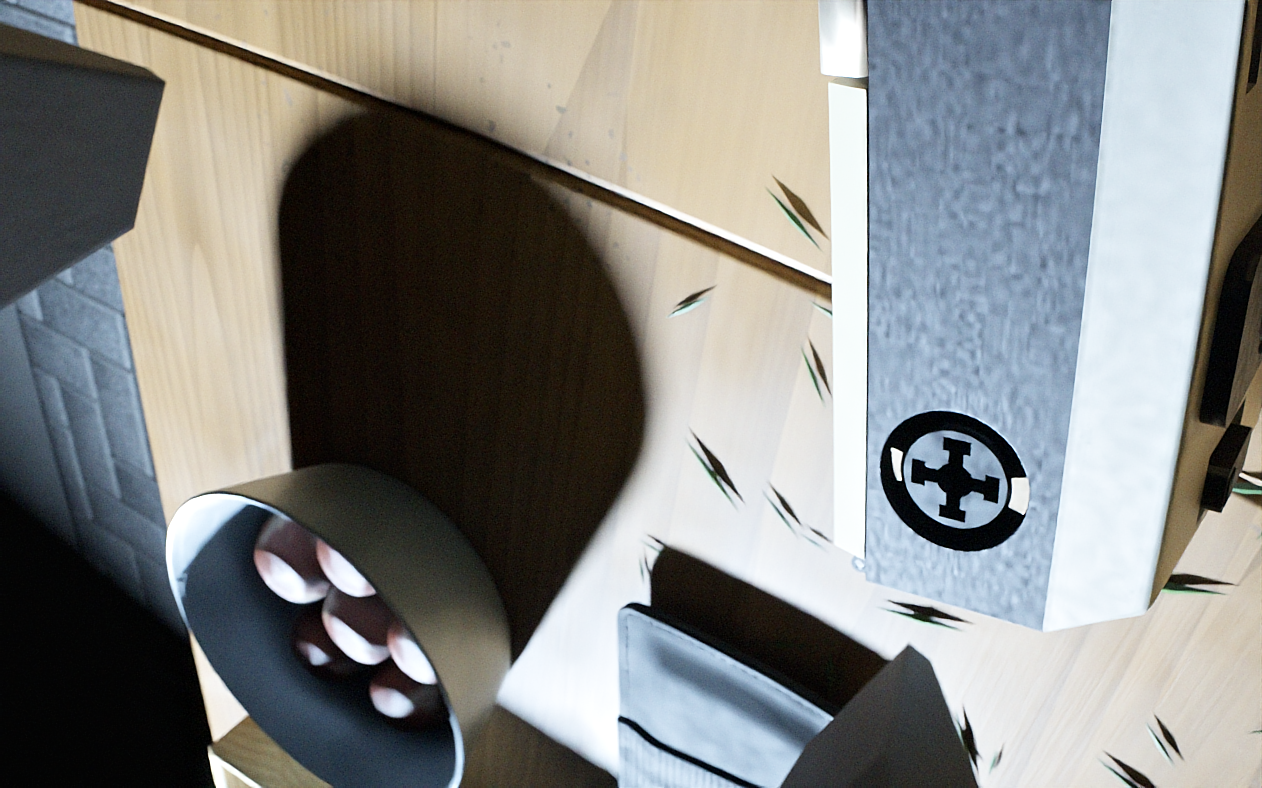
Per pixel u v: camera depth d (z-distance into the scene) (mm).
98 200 66
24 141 58
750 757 310
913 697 57
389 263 288
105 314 1835
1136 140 125
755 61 206
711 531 284
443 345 295
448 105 249
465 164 256
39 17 1497
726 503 276
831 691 293
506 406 296
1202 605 223
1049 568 167
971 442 162
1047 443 155
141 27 283
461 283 279
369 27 246
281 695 393
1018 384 152
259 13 260
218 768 449
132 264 345
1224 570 216
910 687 58
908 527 176
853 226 152
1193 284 132
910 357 159
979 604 178
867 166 146
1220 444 169
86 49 60
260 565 357
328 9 249
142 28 282
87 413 2054
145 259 340
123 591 2410
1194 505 165
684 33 210
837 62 139
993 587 174
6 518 2531
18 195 60
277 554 350
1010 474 164
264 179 293
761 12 200
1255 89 122
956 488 172
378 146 266
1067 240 137
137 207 70
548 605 335
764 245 229
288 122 276
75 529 2373
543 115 237
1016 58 127
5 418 2248
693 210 233
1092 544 161
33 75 55
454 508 332
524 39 228
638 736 332
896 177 144
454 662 319
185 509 333
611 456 287
